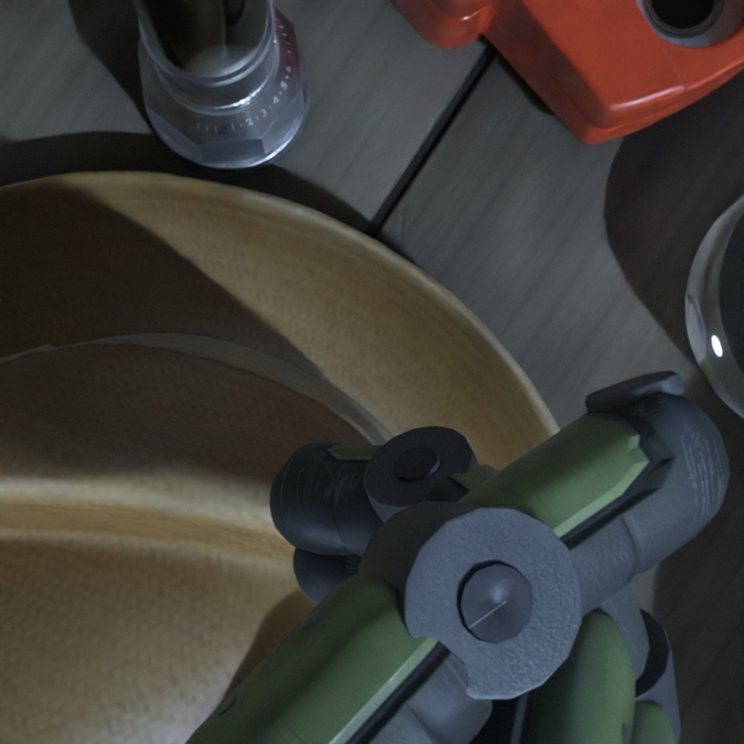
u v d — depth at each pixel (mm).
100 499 253
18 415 257
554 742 119
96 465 251
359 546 160
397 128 374
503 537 111
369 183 373
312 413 307
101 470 251
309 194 372
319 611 115
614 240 374
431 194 373
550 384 371
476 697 110
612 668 127
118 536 271
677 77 326
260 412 293
